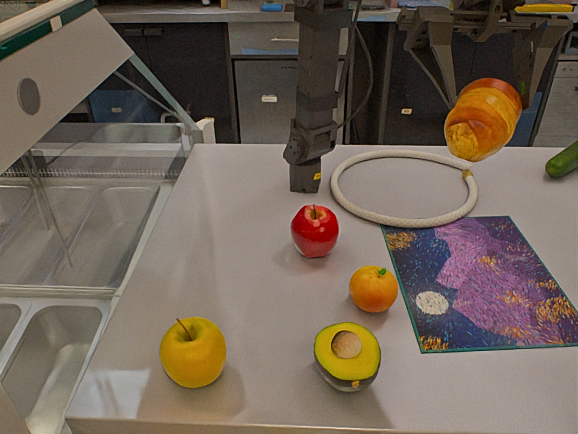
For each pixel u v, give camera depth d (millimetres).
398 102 2360
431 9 432
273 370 577
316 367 579
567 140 2465
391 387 554
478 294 674
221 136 2517
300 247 728
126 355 598
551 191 899
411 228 806
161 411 533
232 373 574
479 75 2261
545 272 710
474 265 726
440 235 788
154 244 783
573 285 689
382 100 2380
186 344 525
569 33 2172
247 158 1025
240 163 1007
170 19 2155
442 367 576
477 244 767
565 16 463
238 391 553
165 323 641
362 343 552
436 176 951
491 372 569
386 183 931
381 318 643
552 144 2483
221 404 540
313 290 689
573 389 547
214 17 2141
